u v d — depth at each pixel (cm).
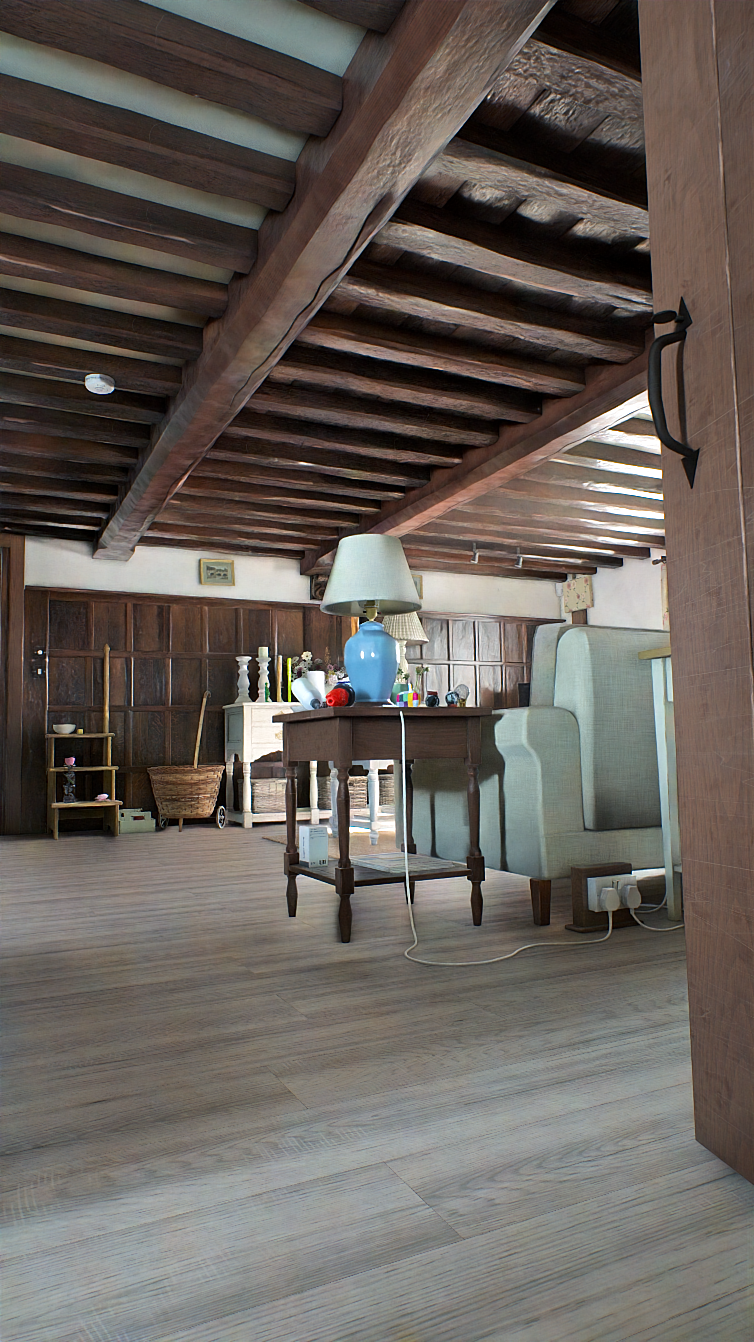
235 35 193.0
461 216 259.2
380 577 240.7
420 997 173.8
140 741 610.7
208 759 631.5
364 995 176.1
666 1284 79.5
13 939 238.0
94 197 242.5
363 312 315.7
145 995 179.4
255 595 661.1
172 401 372.8
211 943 227.7
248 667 651.5
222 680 641.9
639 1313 75.5
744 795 96.3
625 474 509.4
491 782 263.0
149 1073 135.2
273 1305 77.7
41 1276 82.7
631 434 423.9
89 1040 151.6
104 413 381.6
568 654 254.4
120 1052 145.1
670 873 245.3
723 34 99.9
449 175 241.4
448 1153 106.3
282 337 291.0
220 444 433.8
